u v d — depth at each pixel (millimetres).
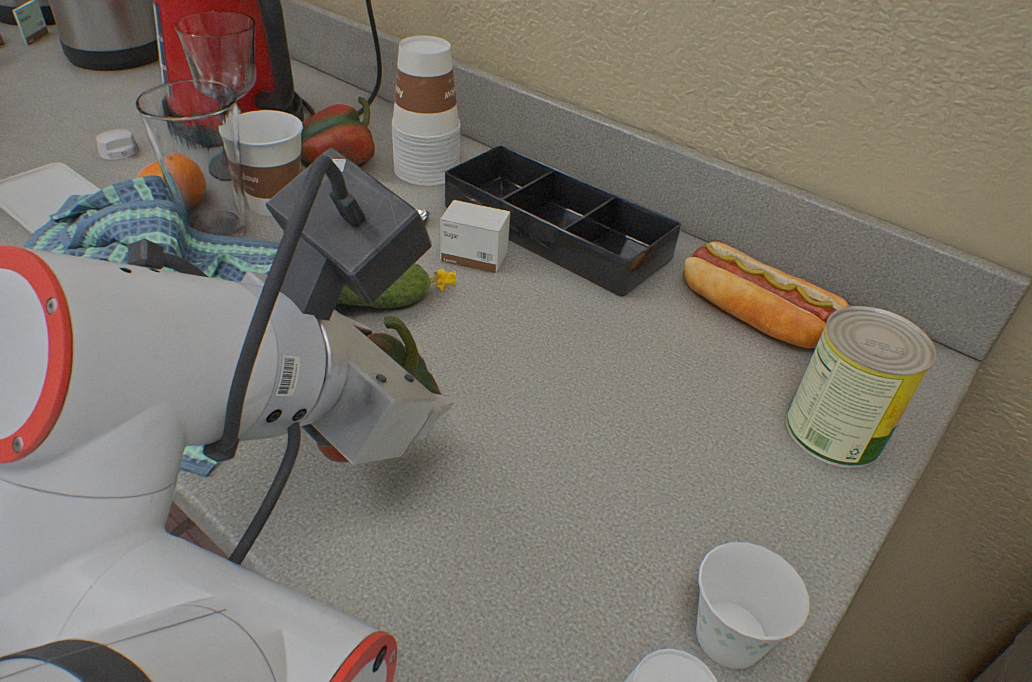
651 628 475
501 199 791
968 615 854
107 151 895
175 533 637
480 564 504
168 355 290
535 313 716
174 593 276
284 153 778
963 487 784
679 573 507
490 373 648
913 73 636
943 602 868
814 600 496
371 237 352
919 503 828
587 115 856
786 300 679
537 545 517
